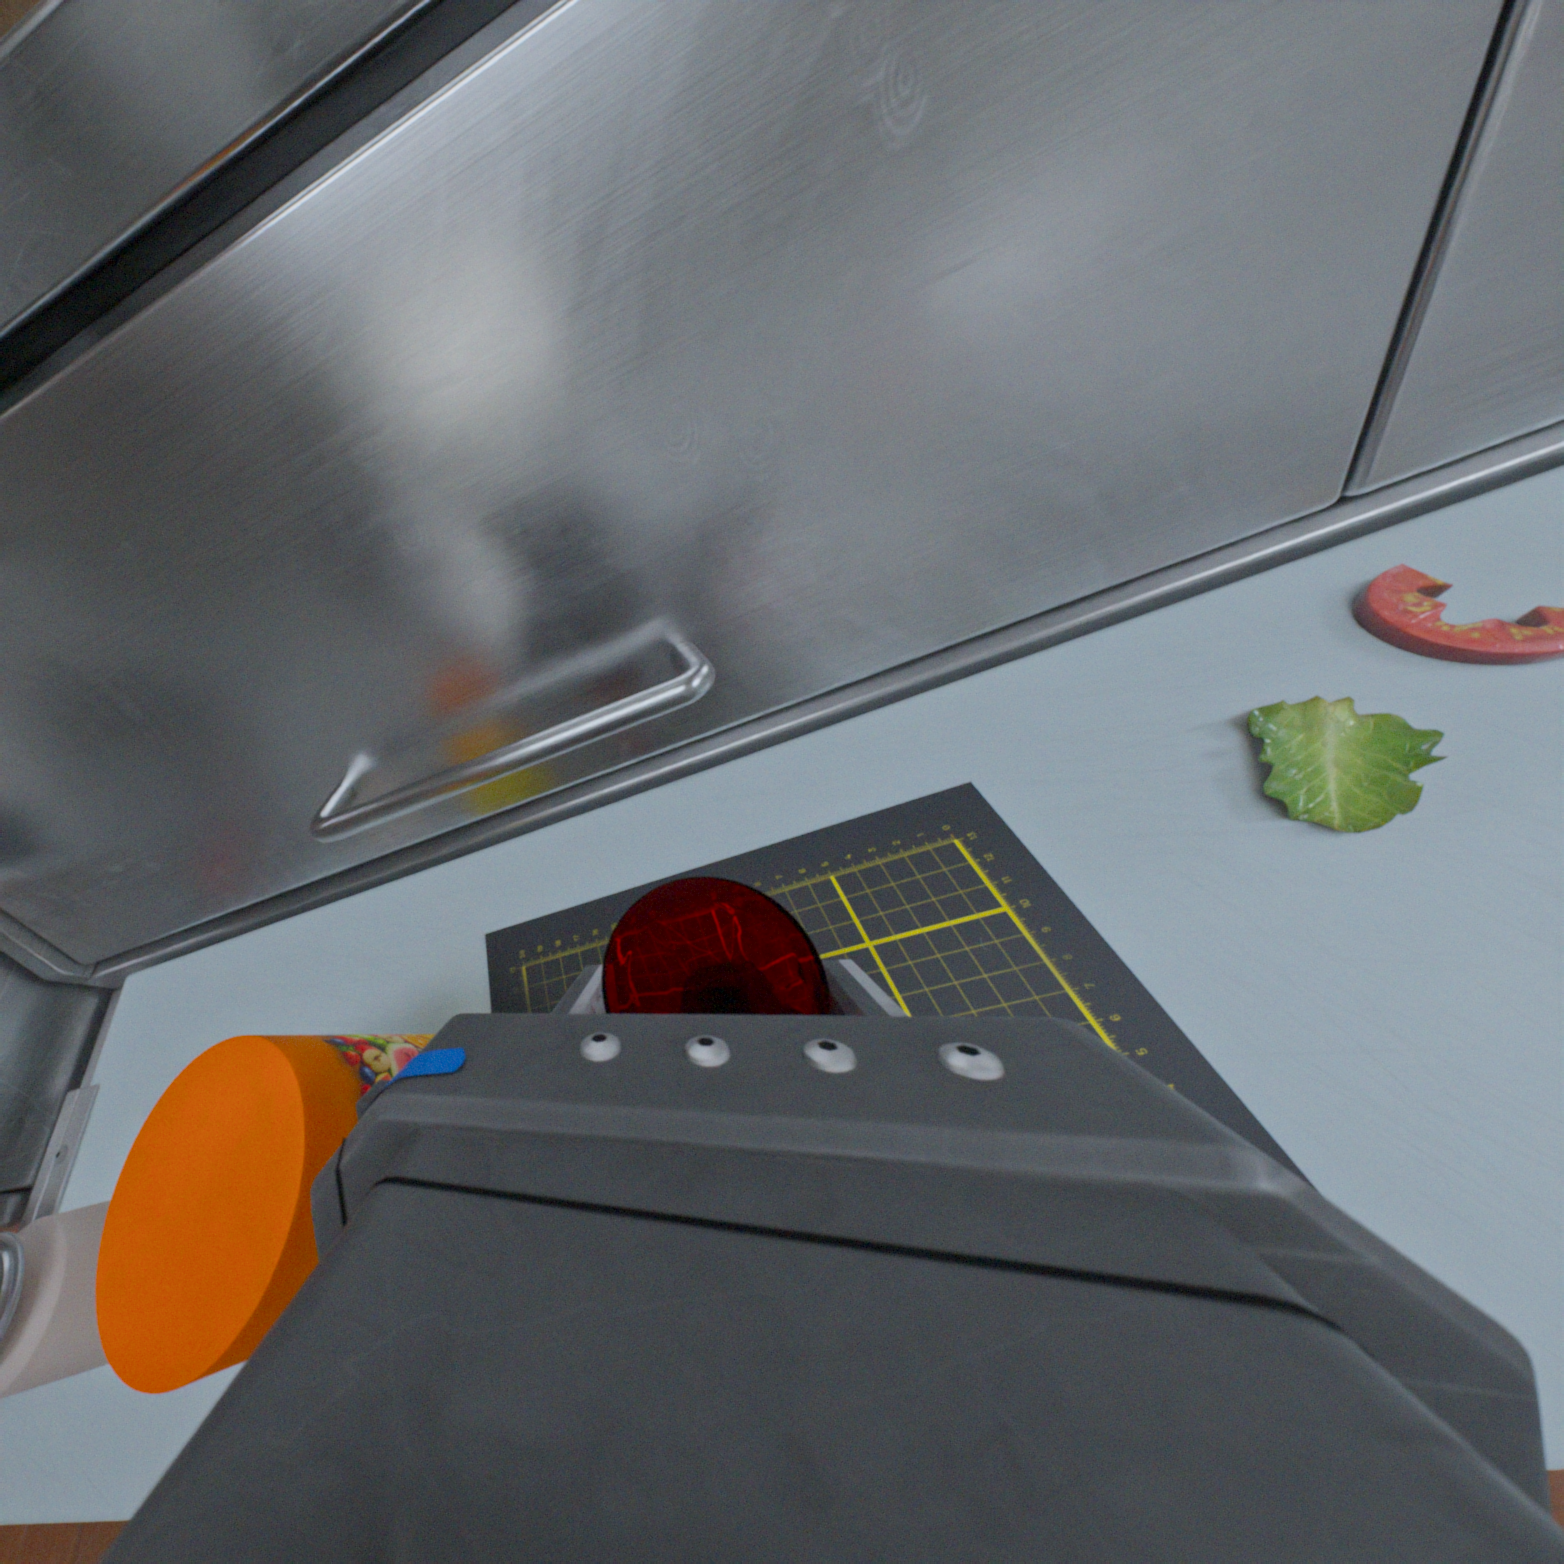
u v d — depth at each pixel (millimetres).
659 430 190
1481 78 148
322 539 210
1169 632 214
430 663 238
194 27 138
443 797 224
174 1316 102
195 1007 313
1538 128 150
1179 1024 155
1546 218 160
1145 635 217
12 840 294
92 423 189
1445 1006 138
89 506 203
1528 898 142
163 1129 127
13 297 171
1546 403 185
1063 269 166
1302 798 169
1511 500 192
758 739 259
